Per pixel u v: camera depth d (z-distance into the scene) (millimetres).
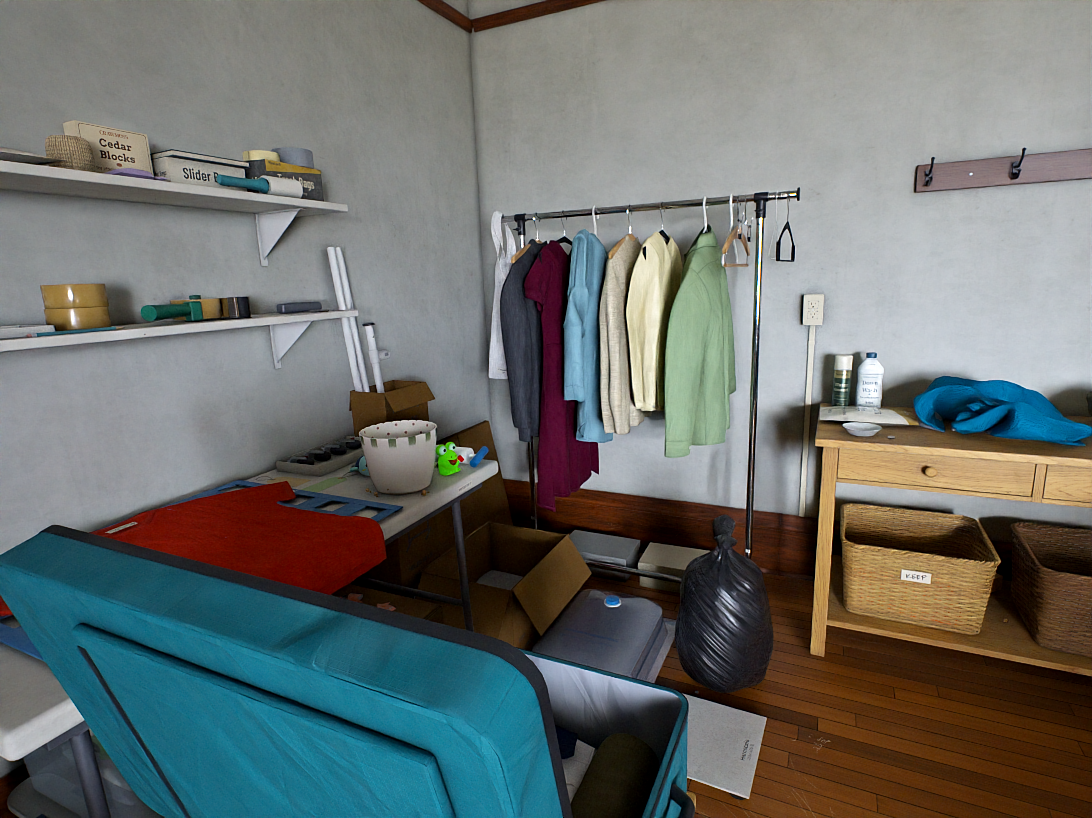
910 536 2314
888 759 1580
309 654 429
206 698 485
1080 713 1716
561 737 953
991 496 1708
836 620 1968
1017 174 1921
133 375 1476
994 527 2201
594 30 2448
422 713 377
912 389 2223
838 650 2037
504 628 1941
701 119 2344
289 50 1829
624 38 2405
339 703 417
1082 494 1617
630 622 1954
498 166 2752
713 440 2128
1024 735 1643
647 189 2487
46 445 1321
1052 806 1427
